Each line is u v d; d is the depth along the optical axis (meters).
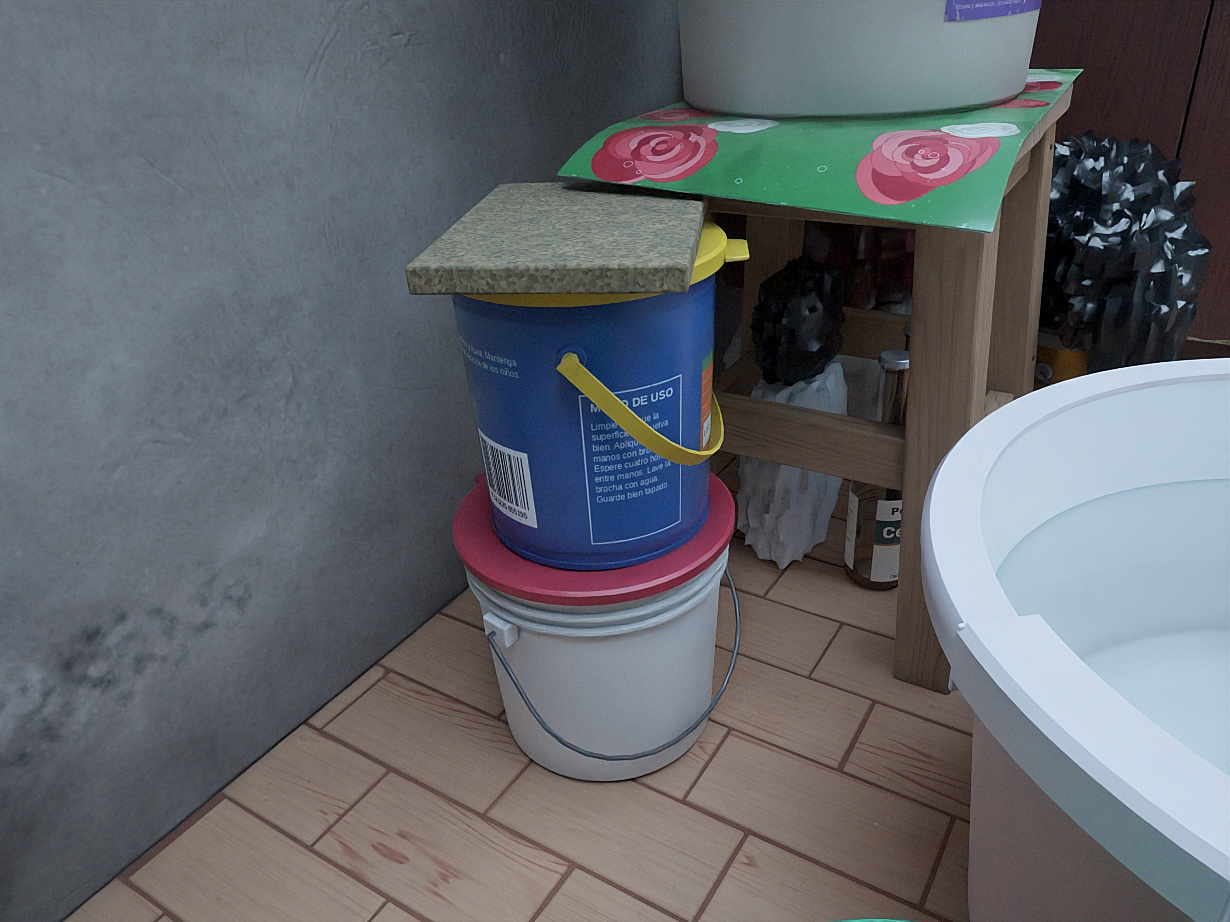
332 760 0.713
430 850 0.636
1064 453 0.567
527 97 0.824
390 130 0.698
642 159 0.607
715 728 0.722
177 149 0.558
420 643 0.832
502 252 0.496
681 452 0.543
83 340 0.535
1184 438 0.595
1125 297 0.773
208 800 0.700
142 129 0.537
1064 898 0.396
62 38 0.491
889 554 0.839
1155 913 0.342
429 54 0.715
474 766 0.700
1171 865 0.279
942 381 0.645
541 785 0.681
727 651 0.800
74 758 0.588
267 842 0.649
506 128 0.809
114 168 0.529
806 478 0.843
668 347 0.533
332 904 0.603
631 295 0.499
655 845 0.629
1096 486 0.590
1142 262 0.765
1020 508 0.552
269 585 0.693
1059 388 0.572
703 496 0.623
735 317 1.316
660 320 0.521
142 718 0.625
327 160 0.653
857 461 0.716
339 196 0.669
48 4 0.482
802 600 0.857
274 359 0.652
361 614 0.785
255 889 0.616
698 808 0.656
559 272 0.471
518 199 0.607
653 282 0.467
